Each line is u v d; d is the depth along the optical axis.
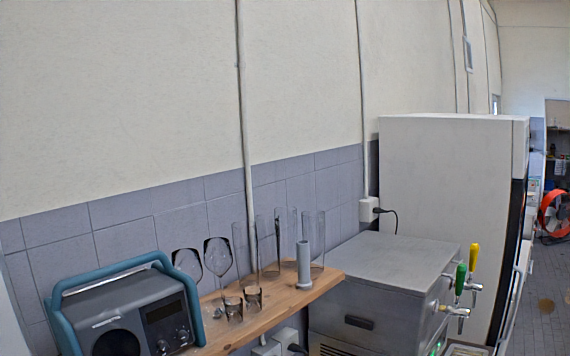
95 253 0.682
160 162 0.797
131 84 0.721
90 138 0.661
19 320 0.524
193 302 0.652
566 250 3.909
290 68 1.114
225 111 0.932
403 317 0.987
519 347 2.338
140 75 0.735
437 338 1.148
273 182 1.094
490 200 1.236
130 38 0.703
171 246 0.833
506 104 5.212
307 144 1.207
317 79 1.225
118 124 0.708
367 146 1.528
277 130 1.090
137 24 0.711
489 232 1.253
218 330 0.745
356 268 1.128
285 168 1.131
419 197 1.426
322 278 0.982
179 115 0.826
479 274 1.296
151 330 0.592
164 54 0.775
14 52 0.510
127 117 0.723
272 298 0.885
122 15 0.679
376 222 1.652
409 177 1.441
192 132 0.859
